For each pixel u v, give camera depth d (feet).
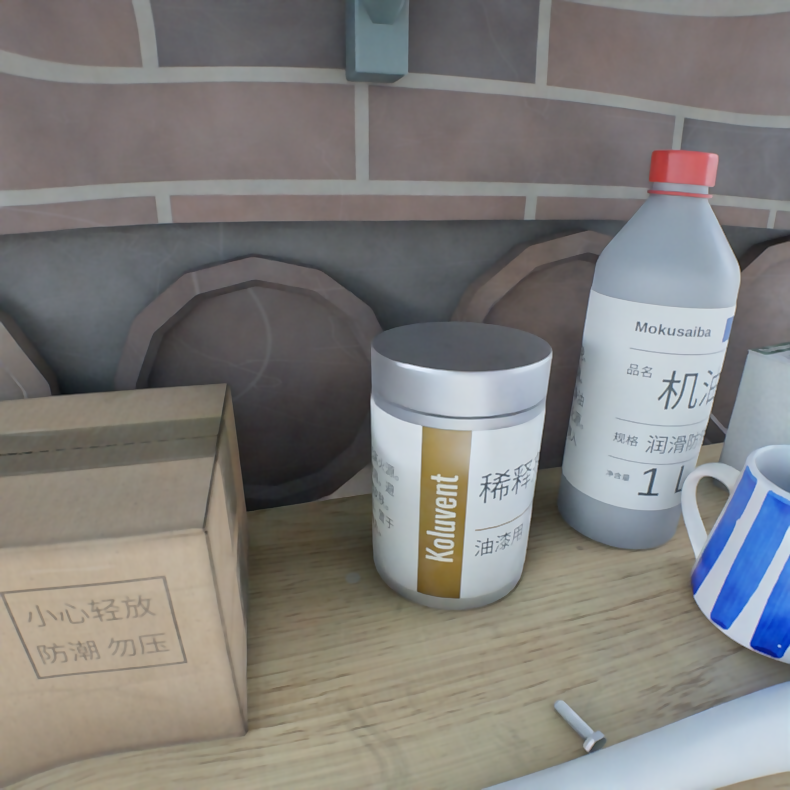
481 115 1.078
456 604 0.990
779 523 0.823
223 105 0.945
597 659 0.893
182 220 1.006
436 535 0.929
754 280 1.503
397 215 1.114
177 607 0.628
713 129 1.230
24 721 0.645
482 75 1.046
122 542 0.578
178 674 0.671
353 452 1.335
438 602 0.992
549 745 0.745
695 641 0.920
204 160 0.975
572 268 1.317
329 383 1.261
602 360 1.060
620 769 0.626
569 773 0.626
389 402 0.891
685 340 0.960
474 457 0.859
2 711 0.630
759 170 1.314
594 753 0.661
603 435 1.097
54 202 0.927
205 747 0.732
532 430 0.895
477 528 0.920
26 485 0.663
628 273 0.971
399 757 0.731
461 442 0.846
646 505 1.109
